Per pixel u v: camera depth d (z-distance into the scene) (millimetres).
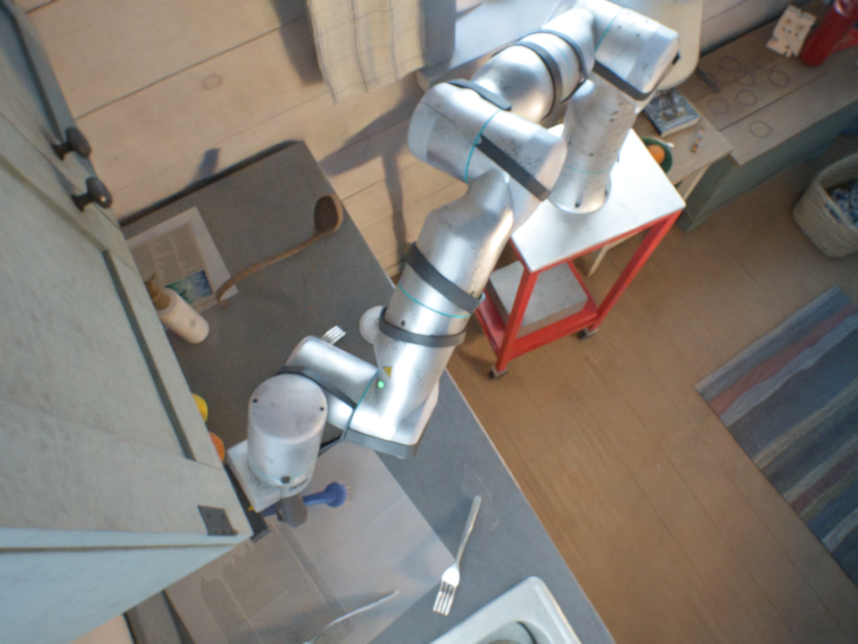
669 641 1707
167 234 1205
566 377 2013
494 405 1983
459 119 668
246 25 1002
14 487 252
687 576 1771
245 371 1093
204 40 983
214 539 472
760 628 1713
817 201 2057
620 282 1617
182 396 565
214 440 968
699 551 1797
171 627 920
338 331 1118
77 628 478
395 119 1433
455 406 1060
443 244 678
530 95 725
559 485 1881
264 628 932
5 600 310
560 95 766
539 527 980
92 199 555
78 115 973
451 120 670
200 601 948
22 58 673
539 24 1357
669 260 2168
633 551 1802
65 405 351
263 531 832
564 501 1863
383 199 1708
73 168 613
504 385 2008
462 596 944
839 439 1905
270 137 1260
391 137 1483
